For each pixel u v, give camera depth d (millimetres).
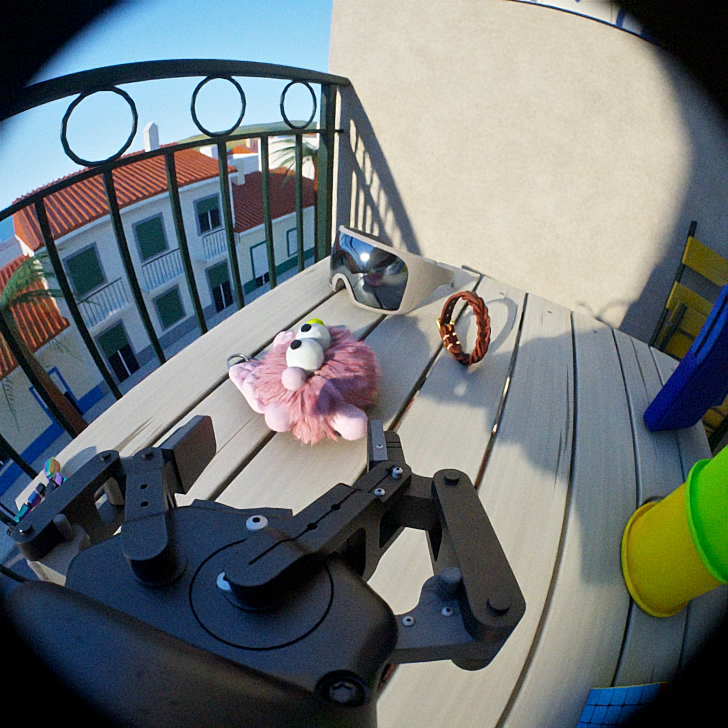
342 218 859
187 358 286
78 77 158
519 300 417
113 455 95
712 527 88
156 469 84
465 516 77
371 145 687
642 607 119
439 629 51
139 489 72
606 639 112
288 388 213
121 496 93
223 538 68
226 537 68
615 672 93
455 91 514
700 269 401
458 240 739
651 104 305
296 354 213
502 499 199
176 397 248
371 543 83
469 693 103
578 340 356
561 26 297
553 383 292
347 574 61
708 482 105
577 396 282
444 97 534
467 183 642
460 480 94
